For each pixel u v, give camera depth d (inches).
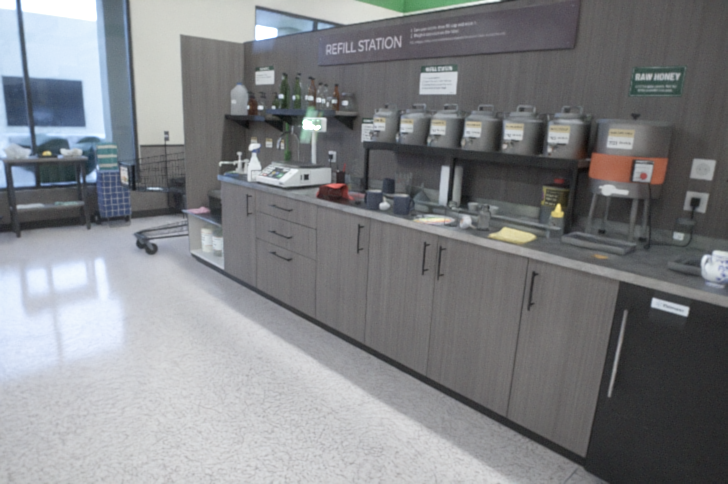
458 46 107.96
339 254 111.28
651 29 80.52
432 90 115.76
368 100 132.02
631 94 84.27
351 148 139.81
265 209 131.97
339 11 303.61
